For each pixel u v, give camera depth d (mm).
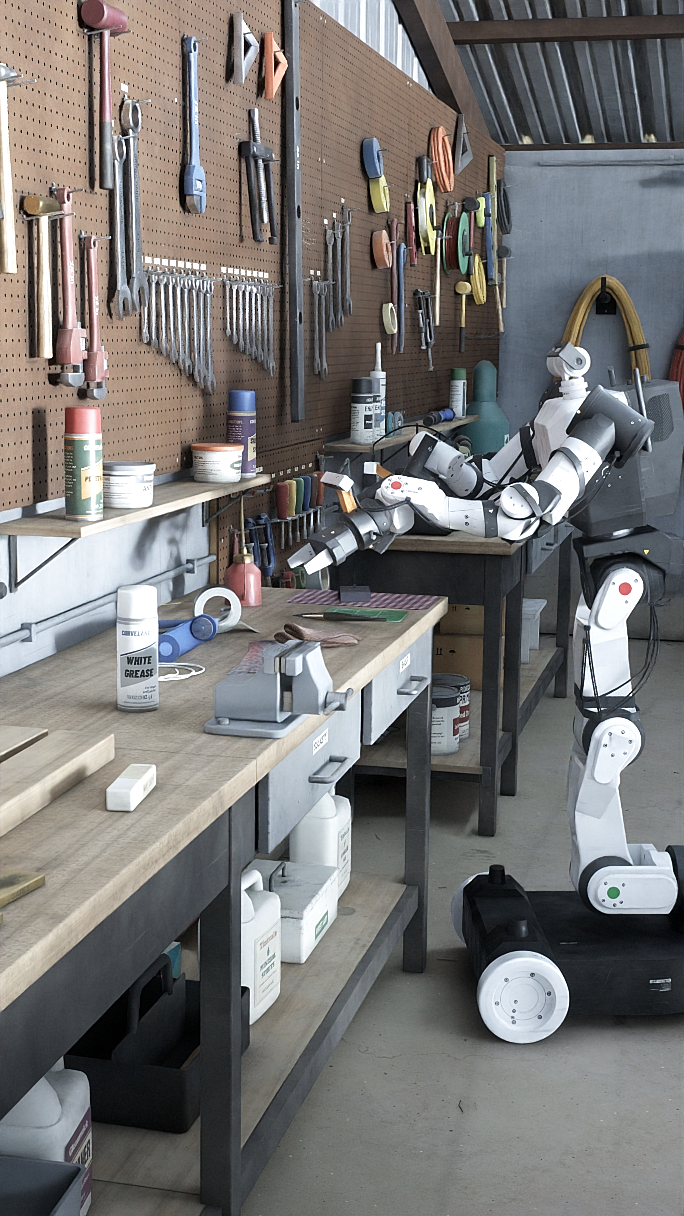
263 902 3149
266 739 2471
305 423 4692
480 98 7594
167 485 3581
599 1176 3001
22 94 2794
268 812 2485
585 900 3737
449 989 3849
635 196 7965
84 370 3074
